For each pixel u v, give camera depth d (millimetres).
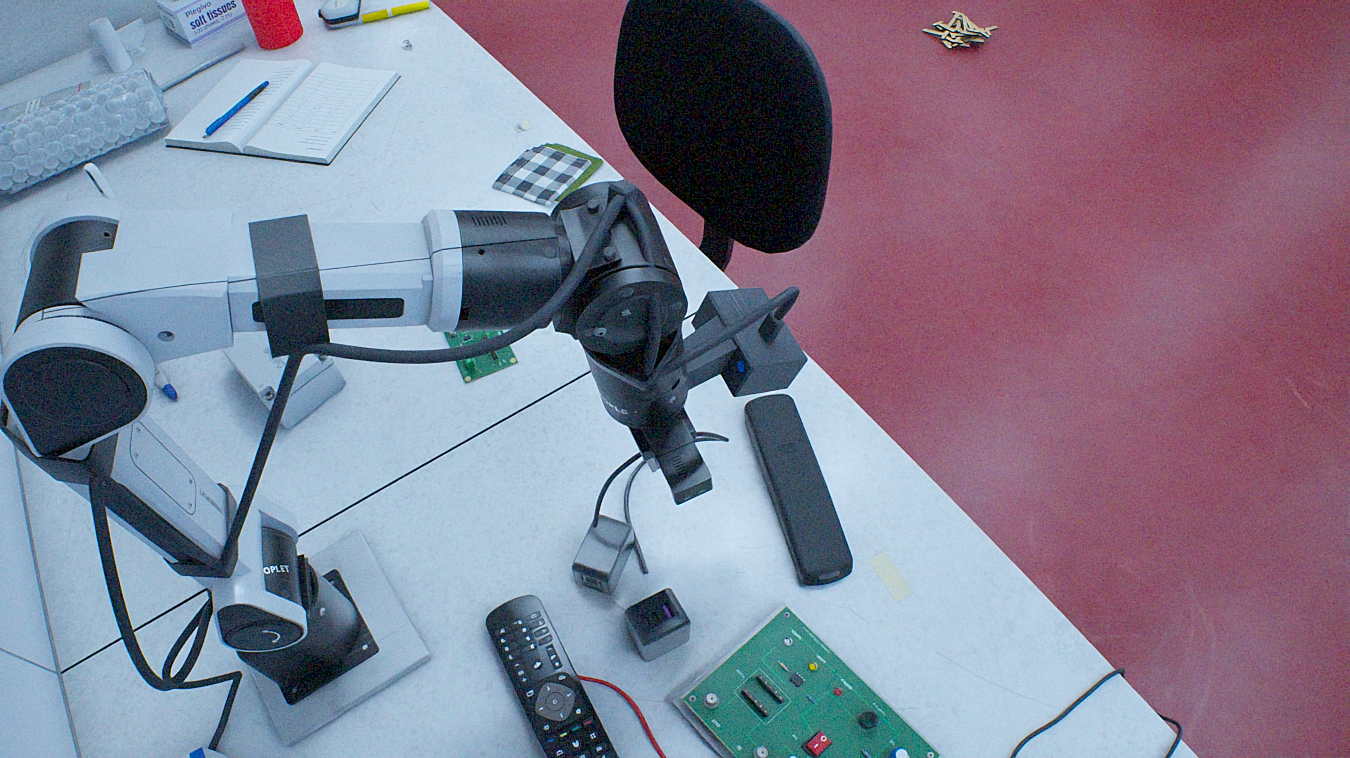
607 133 2456
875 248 2145
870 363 1918
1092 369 1896
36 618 628
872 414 1832
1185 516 1650
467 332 832
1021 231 2185
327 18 1205
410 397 788
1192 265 2108
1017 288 2056
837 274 2090
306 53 1185
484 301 353
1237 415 1804
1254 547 1596
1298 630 1478
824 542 669
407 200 962
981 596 656
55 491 725
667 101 1167
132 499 344
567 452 748
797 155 1023
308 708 598
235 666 626
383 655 625
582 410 776
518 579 675
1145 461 1737
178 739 587
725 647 638
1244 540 1608
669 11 1072
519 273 354
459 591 669
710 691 596
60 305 280
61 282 286
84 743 581
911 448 1777
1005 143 2423
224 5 1224
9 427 319
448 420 771
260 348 757
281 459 747
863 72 2651
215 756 535
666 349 426
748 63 1002
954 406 1840
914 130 2456
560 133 1031
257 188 989
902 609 652
